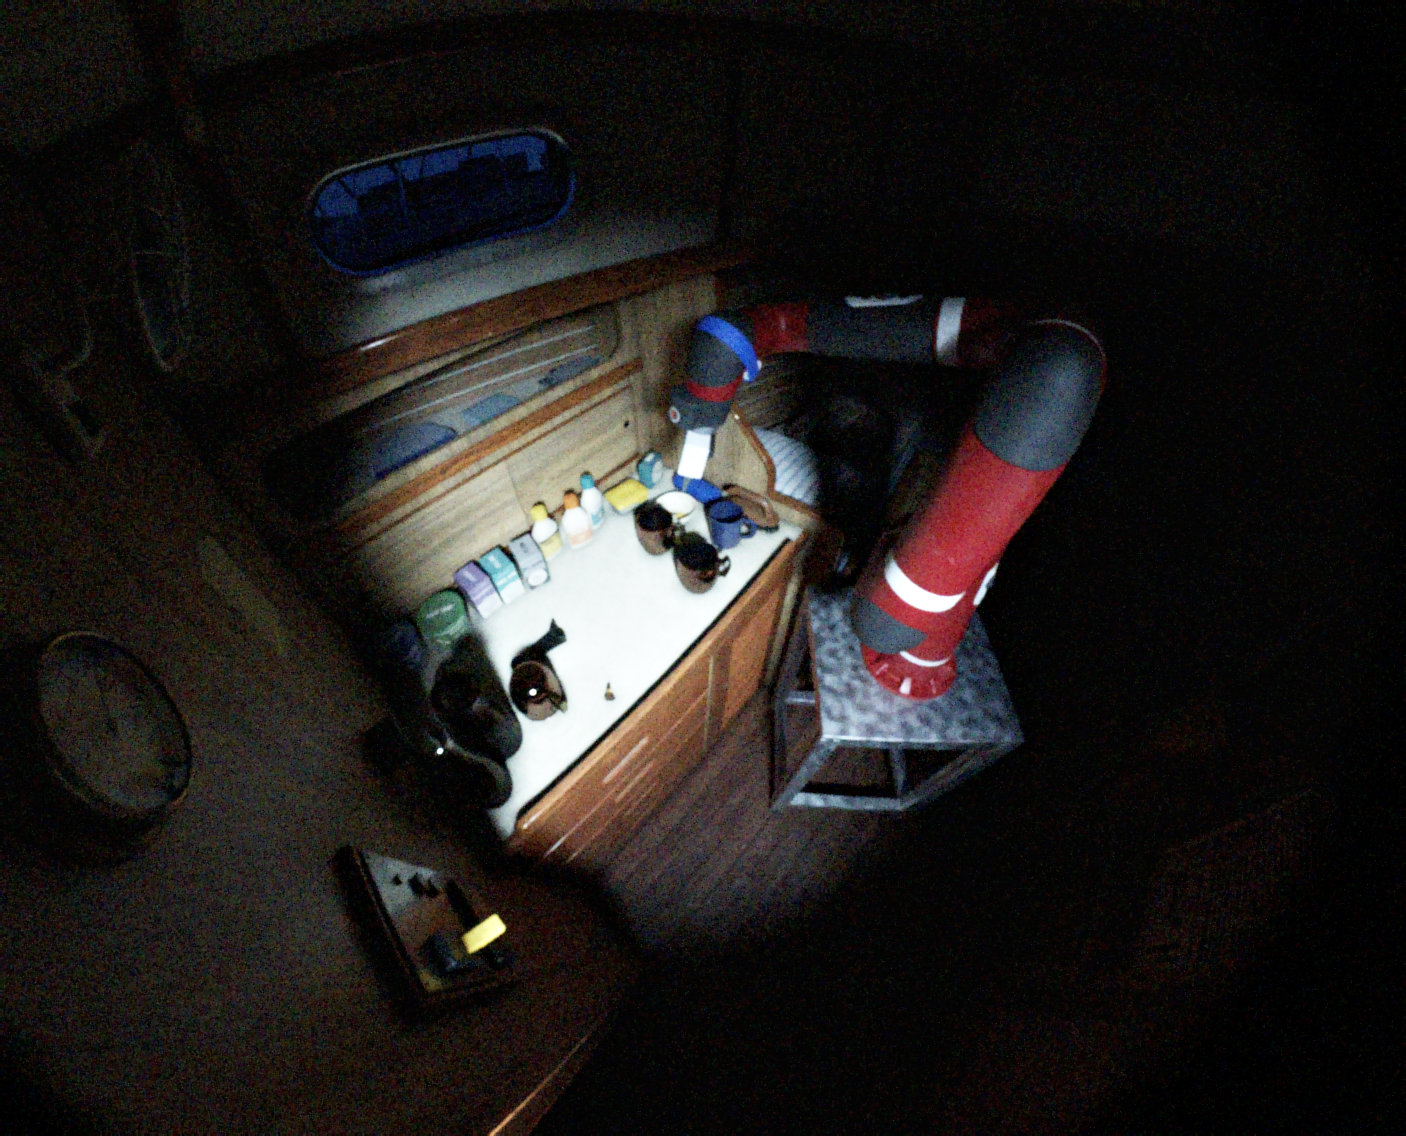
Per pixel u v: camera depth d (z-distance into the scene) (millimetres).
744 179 710
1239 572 687
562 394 984
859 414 1322
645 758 842
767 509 967
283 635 473
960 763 741
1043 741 886
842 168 756
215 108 333
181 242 234
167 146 337
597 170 599
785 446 1225
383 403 1046
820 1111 520
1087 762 625
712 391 613
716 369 583
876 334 499
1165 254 580
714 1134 529
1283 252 372
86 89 228
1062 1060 281
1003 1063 376
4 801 76
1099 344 269
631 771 824
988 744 623
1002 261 1576
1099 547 1072
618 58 500
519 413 923
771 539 974
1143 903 416
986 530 357
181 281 240
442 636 843
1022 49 426
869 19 503
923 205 892
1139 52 370
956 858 894
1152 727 544
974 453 346
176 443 465
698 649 754
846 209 828
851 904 893
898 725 688
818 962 801
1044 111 643
